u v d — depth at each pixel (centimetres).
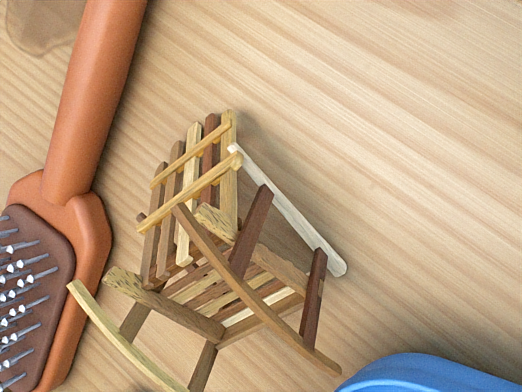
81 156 21.8
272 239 20.2
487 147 16.0
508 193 16.0
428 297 17.7
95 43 19.8
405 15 16.5
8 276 22.9
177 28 20.6
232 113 18.8
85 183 22.8
